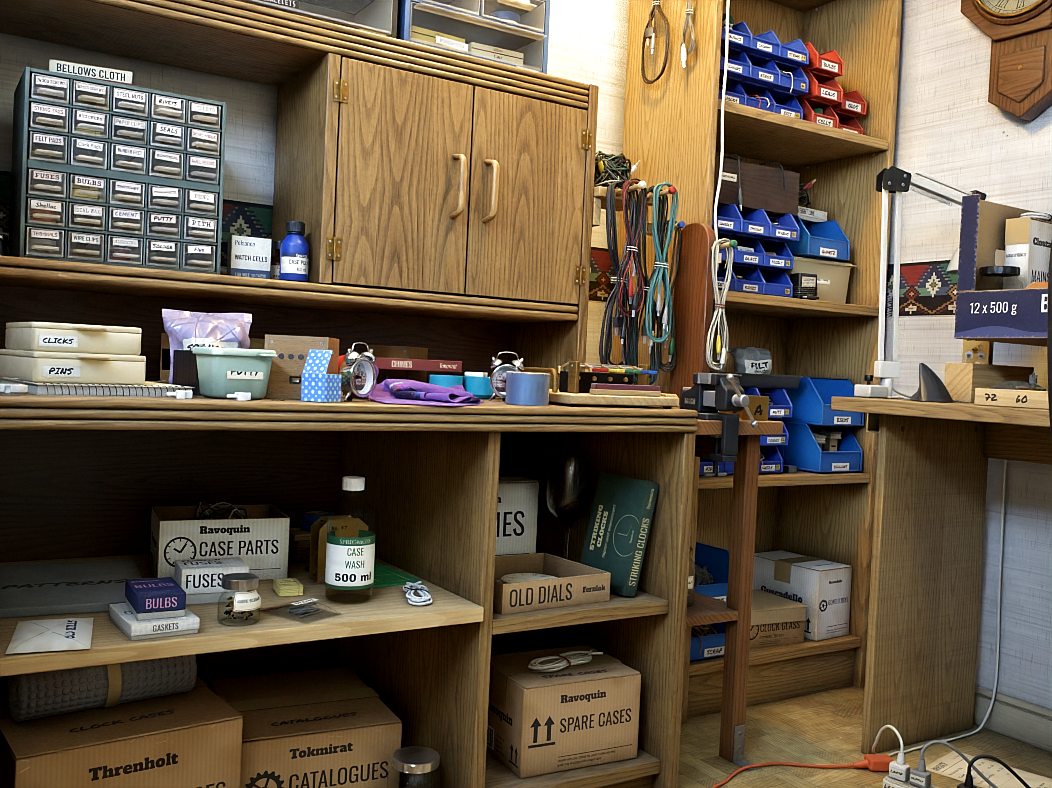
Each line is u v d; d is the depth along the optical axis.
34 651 1.157
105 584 1.458
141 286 1.504
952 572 2.074
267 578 1.593
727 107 2.078
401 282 1.732
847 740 2.034
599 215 1.952
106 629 1.271
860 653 2.389
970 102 2.220
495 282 1.834
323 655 1.974
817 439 2.345
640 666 1.746
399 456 1.744
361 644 1.865
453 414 1.424
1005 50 2.099
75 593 1.396
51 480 1.695
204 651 1.259
